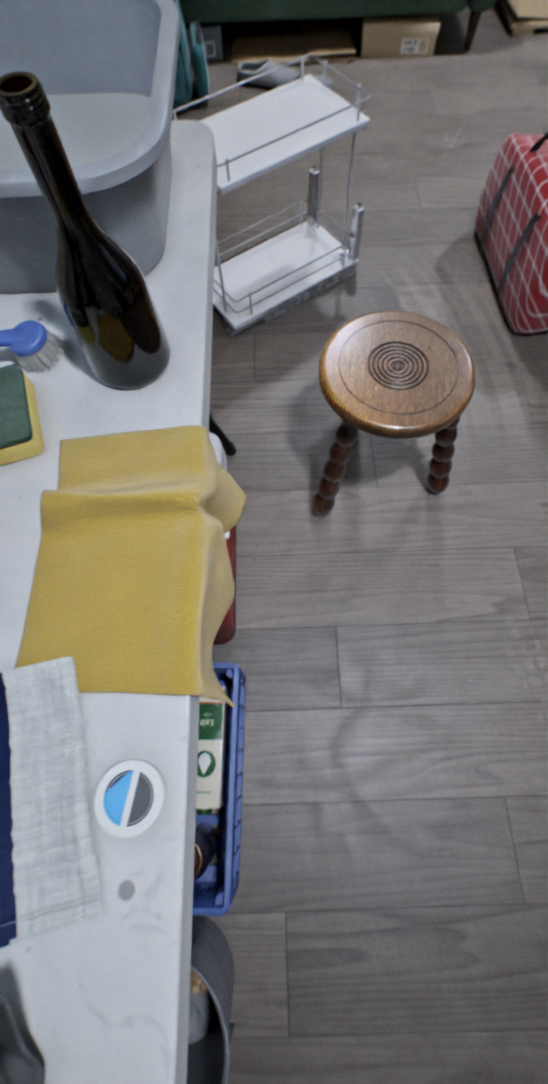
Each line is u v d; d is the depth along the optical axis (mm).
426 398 922
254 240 1691
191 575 439
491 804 1014
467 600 1183
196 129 711
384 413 910
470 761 1046
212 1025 882
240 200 1775
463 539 1245
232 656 1141
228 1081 856
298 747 1063
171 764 384
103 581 442
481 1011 886
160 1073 314
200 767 978
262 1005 895
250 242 1687
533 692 1098
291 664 1131
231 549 1110
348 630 1160
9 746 388
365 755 1054
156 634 422
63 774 377
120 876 356
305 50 2129
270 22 2216
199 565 446
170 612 427
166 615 427
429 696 1099
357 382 939
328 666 1128
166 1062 316
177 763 385
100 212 488
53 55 618
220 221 1732
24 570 450
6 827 365
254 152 1173
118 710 401
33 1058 299
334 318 1544
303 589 1201
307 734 1072
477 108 1970
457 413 915
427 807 1014
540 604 1176
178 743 390
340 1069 859
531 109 1960
